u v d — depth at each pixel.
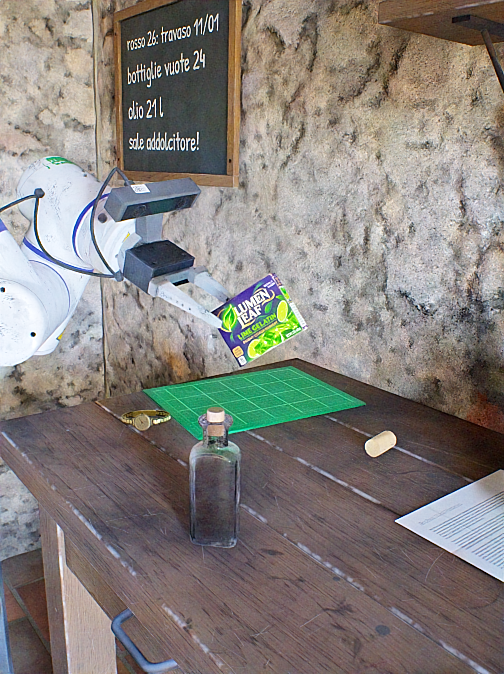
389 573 0.606
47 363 1.948
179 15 1.425
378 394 1.087
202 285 0.772
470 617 0.547
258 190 1.330
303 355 1.291
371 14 1.030
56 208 0.799
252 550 0.639
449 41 0.928
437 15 0.712
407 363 1.077
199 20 1.368
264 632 0.525
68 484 0.759
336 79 1.112
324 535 0.668
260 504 0.726
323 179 1.171
